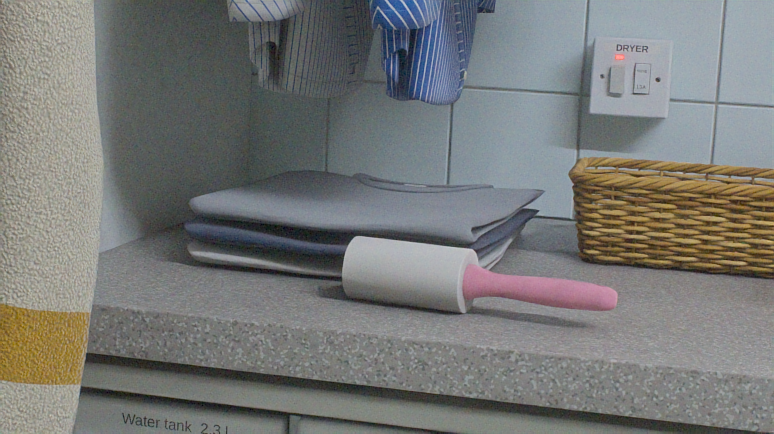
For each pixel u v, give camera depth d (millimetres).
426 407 1094
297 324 1076
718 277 1337
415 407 1096
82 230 984
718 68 1573
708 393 998
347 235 1293
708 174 1475
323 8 1279
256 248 1280
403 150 1675
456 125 1654
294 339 1072
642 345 1061
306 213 1267
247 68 1696
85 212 984
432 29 1227
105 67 1322
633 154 1607
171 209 1505
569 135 1622
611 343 1063
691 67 1577
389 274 1135
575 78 1611
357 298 1166
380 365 1057
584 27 1601
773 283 1321
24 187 945
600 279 1301
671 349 1053
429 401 1100
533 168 1638
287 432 1136
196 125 1554
